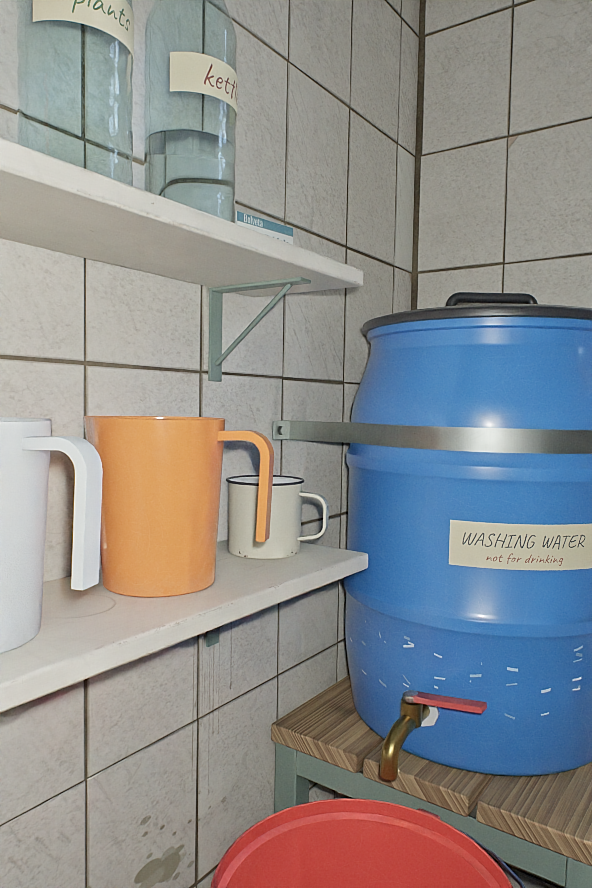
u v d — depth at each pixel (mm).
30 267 566
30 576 434
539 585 706
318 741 814
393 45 1072
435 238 1147
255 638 854
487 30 1079
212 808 801
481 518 709
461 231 1119
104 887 669
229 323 780
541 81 1034
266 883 658
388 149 1078
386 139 1071
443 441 720
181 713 747
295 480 743
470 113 1102
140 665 693
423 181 1155
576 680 722
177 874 753
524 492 699
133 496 535
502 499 702
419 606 745
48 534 594
